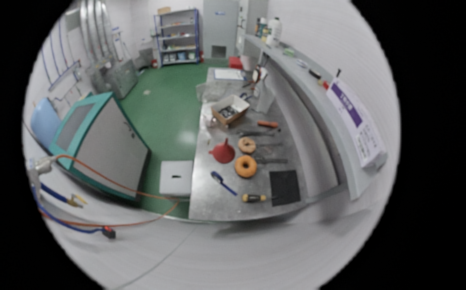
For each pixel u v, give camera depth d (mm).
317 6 154
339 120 157
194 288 54
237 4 1716
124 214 480
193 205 428
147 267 83
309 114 464
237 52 2896
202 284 67
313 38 327
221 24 2277
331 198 261
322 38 264
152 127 1739
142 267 77
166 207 1057
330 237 90
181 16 2310
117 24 1603
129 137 987
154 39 2842
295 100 583
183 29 2675
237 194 458
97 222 163
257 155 558
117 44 2013
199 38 2942
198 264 142
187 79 2663
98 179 542
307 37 370
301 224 364
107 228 139
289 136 648
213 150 579
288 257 111
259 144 607
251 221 968
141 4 1674
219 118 691
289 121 708
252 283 59
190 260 159
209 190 470
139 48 3011
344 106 152
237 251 225
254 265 122
